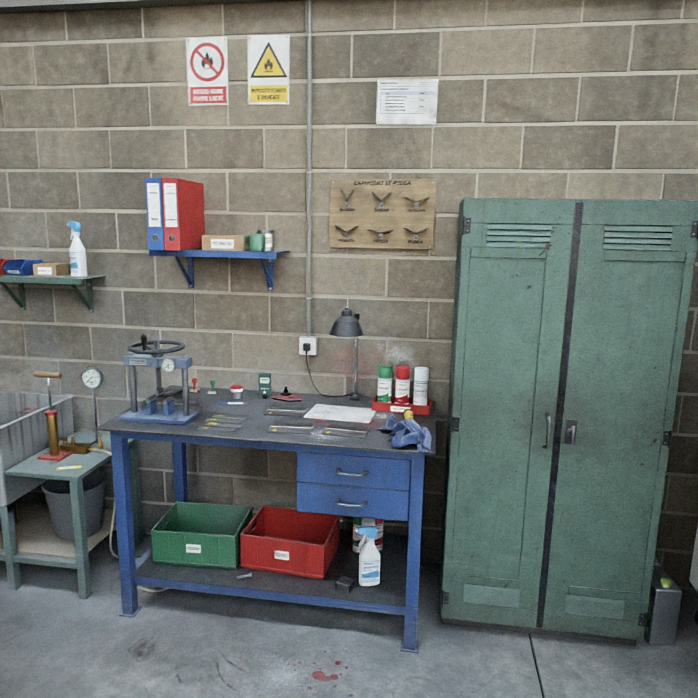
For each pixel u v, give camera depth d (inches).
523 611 97.88
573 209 84.23
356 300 113.03
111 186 116.24
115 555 119.25
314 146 108.52
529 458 92.52
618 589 94.66
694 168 99.36
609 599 95.24
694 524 111.33
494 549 96.73
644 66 97.49
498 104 102.14
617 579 94.40
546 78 100.14
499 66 100.95
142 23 109.15
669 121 98.63
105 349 123.59
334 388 117.28
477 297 89.01
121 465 97.73
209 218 114.38
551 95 100.54
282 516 115.04
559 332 87.96
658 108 98.37
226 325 118.28
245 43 106.80
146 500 129.40
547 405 90.42
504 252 86.91
